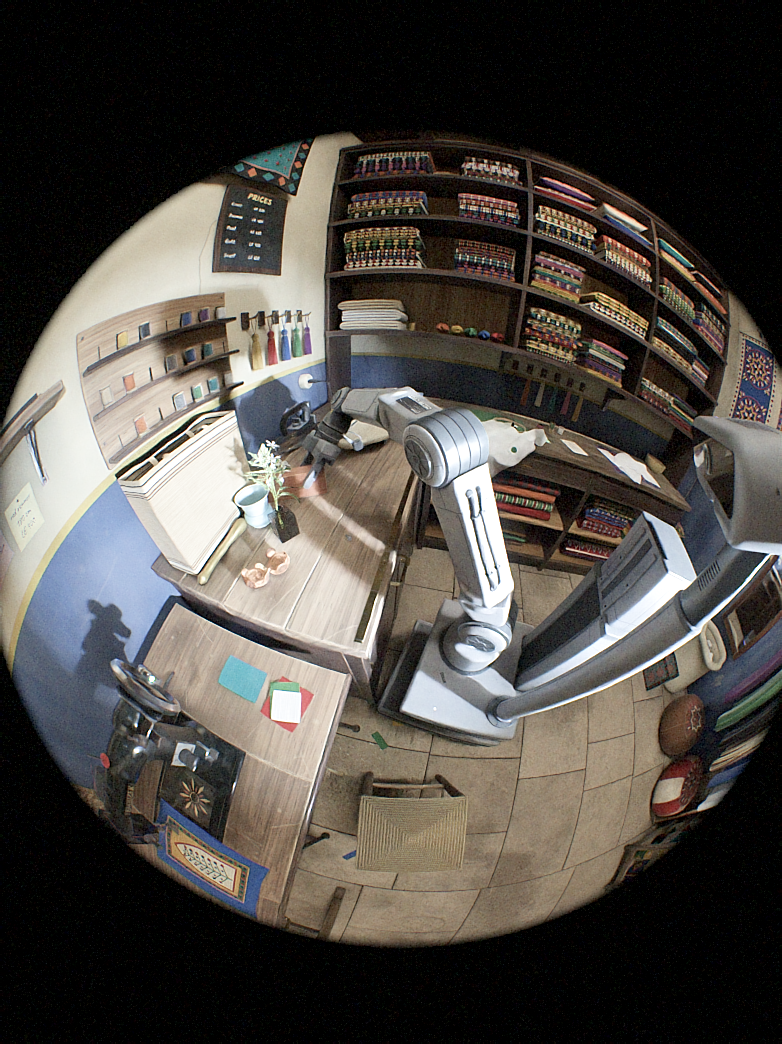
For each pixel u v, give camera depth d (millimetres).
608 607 316
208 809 167
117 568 333
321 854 415
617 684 1000
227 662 407
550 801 595
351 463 776
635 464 1112
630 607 262
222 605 413
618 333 675
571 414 1246
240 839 140
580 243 340
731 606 608
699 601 110
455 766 802
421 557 1646
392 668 1141
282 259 459
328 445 550
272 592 442
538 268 555
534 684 496
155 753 143
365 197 356
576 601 431
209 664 395
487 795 682
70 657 147
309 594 448
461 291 893
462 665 564
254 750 296
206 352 400
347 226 523
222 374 516
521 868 302
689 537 1198
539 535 1691
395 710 796
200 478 397
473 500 326
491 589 397
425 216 439
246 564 482
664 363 644
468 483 324
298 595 444
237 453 499
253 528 556
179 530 369
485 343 883
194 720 300
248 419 721
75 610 194
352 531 568
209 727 302
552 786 658
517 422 1225
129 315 140
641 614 257
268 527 561
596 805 487
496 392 1294
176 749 186
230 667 401
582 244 340
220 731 304
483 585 393
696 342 399
